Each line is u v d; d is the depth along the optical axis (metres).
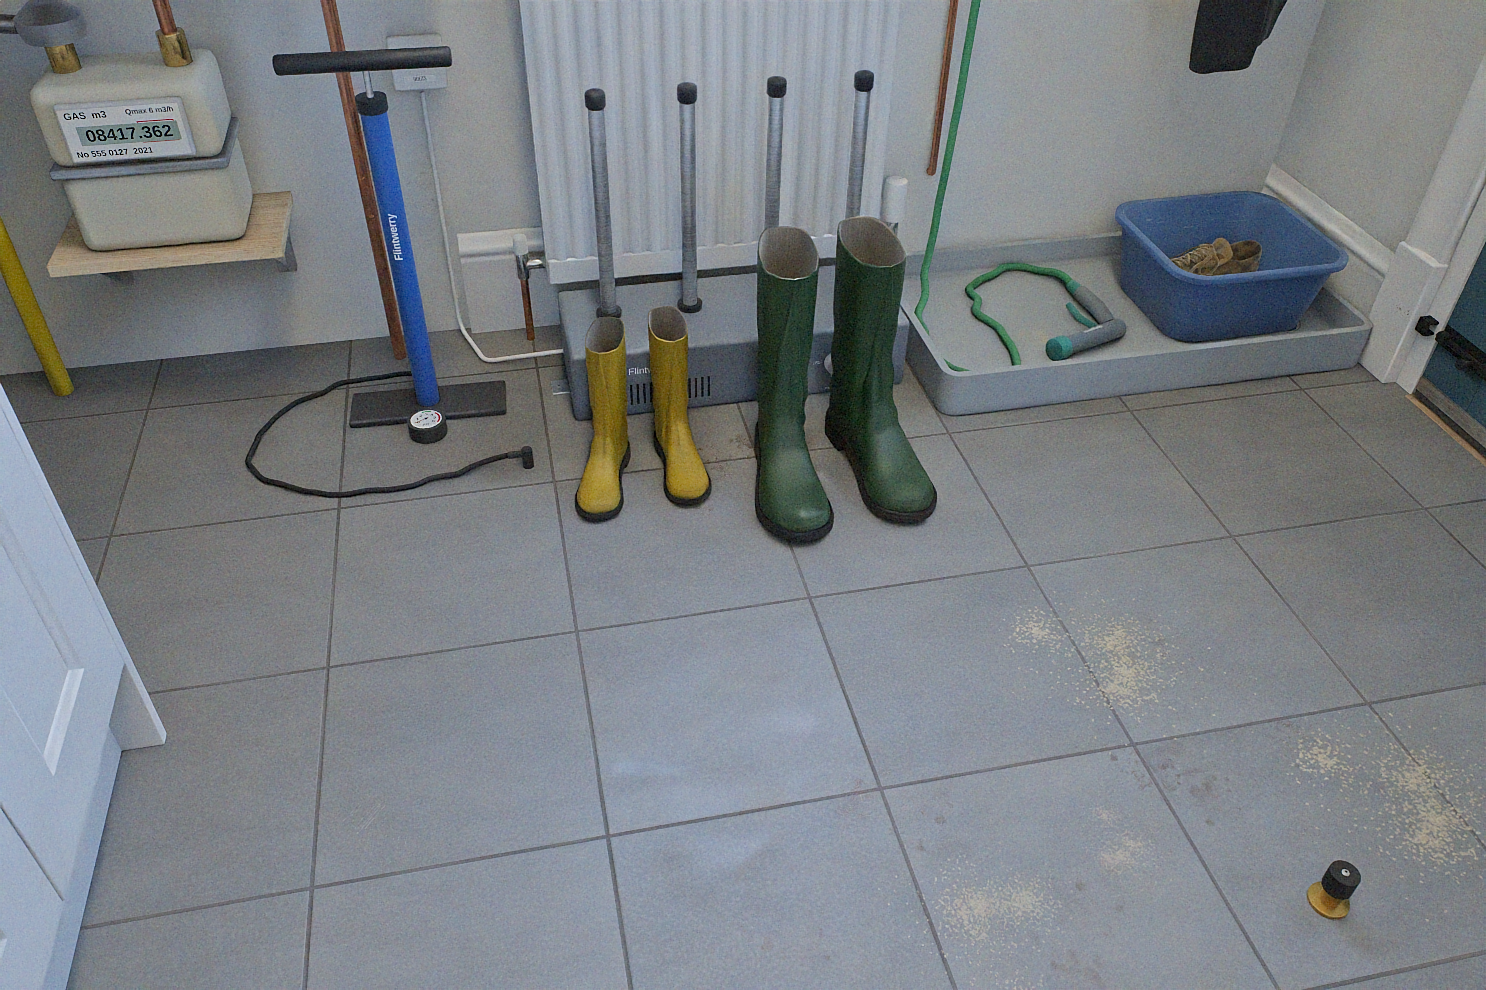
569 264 2.033
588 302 2.007
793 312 1.656
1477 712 1.493
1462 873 1.313
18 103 1.778
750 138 1.956
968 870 1.310
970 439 1.931
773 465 1.764
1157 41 2.106
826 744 1.444
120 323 2.036
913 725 1.468
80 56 1.711
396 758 1.422
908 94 2.071
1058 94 2.132
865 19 1.872
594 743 1.442
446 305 2.145
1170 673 1.539
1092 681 1.527
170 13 1.649
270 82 1.835
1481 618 1.622
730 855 1.322
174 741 1.438
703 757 1.427
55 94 1.619
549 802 1.375
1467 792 1.397
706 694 1.504
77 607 1.222
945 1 1.978
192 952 1.227
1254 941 1.247
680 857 1.320
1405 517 1.787
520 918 1.260
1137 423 1.969
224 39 1.782
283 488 1.817
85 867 1.279
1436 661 1.559
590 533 1.742
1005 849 1.331
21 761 1.053
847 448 1.868
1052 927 1.258
